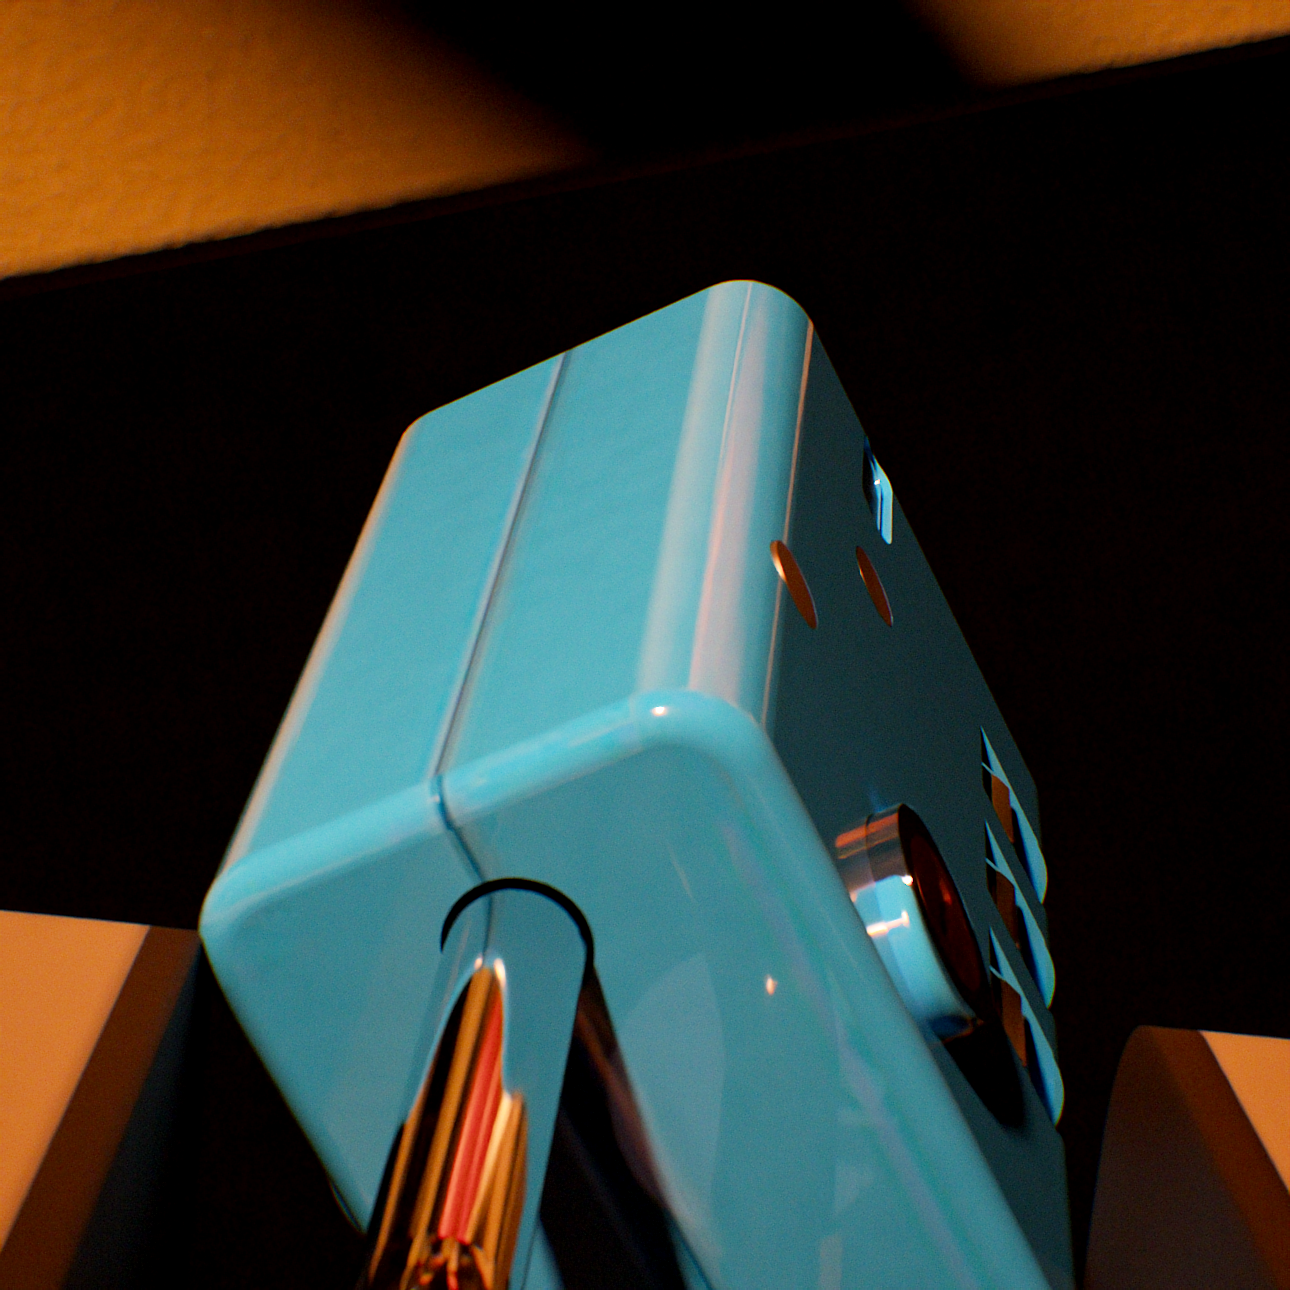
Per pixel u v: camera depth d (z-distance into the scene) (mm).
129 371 933
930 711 117
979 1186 96
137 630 935
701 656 93
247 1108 950
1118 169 1065
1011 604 1051
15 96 295
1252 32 348
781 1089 95
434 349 971
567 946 91
